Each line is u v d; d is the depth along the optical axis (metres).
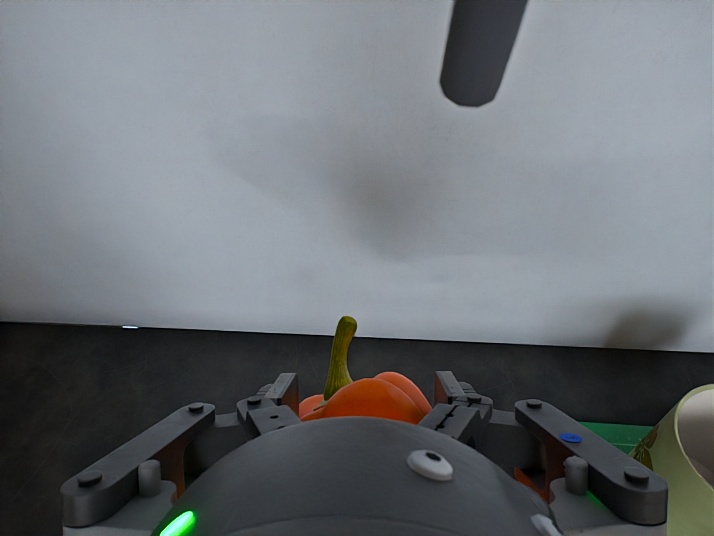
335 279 0.469
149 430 0.136
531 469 0.146
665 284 0.425
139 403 0.510
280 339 0.553
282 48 0.299
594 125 0.317
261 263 0.463
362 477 0.055
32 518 0.438
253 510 0.051
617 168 0.340
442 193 0.374
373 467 0.058
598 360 0.502
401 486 0.054
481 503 0.056
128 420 0.498
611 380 0.485
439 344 0.531
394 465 0.059
